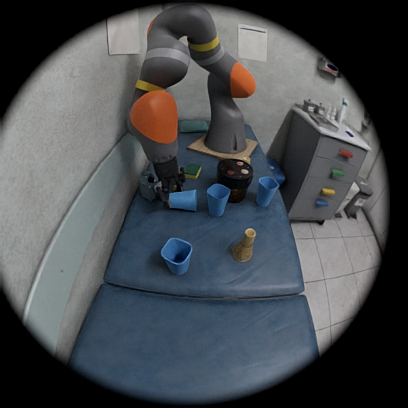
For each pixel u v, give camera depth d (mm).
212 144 891
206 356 284
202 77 1068
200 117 1310
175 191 705
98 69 362
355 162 835
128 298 416
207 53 475
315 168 958
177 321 366
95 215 463
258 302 403
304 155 1022
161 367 258
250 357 268
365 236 1218
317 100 990
